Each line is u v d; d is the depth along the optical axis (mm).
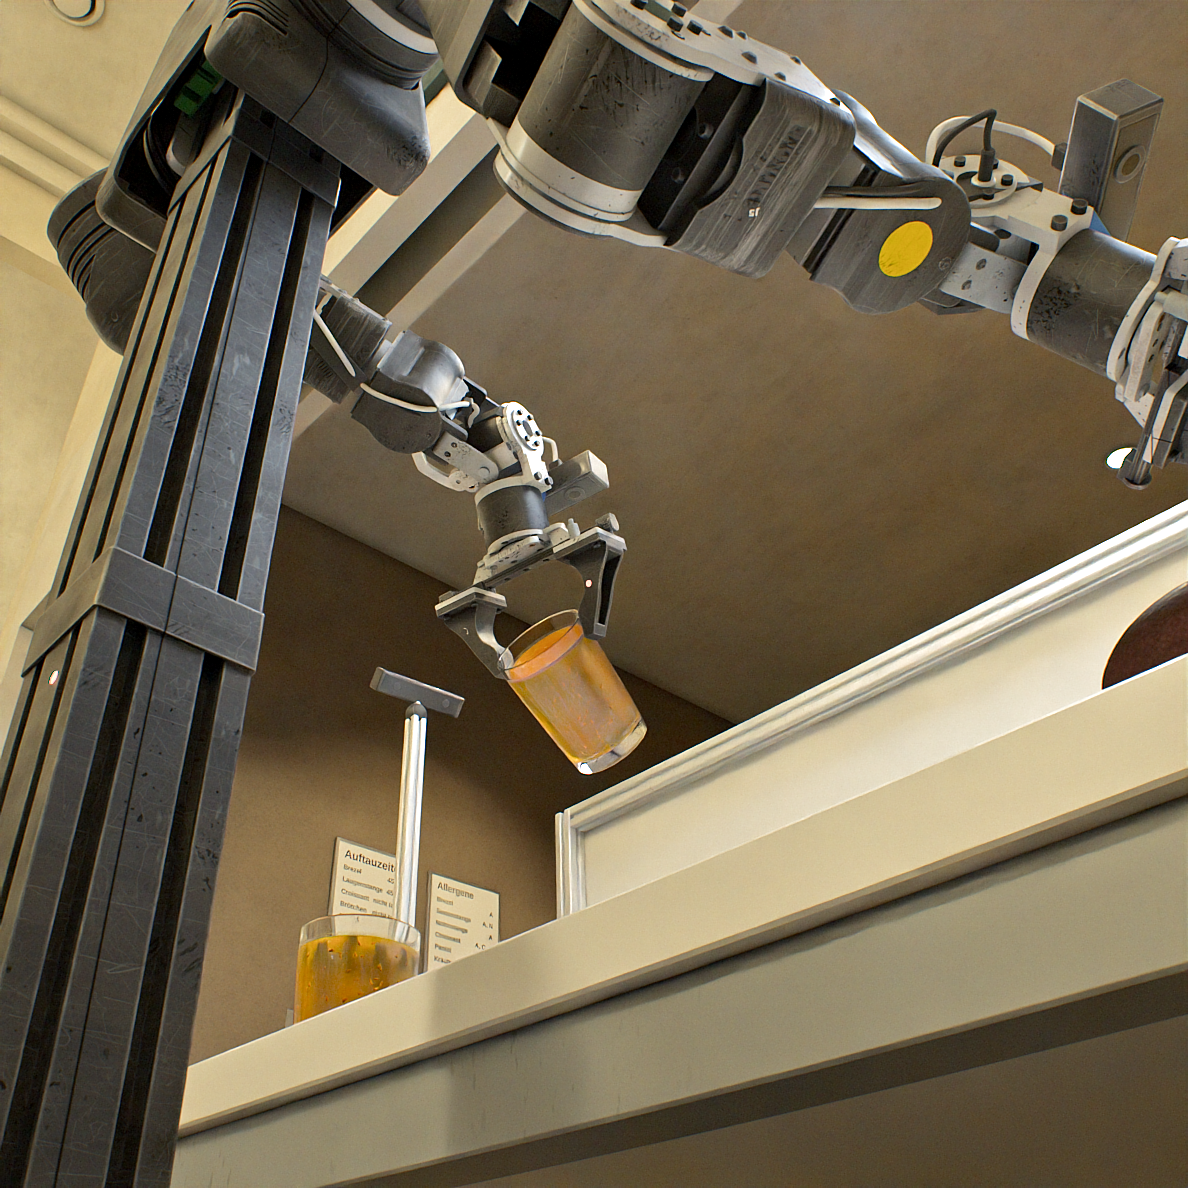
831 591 3474
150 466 428
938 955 320
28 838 339
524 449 972
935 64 2135
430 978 468
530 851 3125
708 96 442
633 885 1531
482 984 443
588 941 410
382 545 3247
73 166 3066
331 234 668
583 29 403
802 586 3450
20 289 3474
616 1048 393
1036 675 1216
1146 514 3216
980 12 2055
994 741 323
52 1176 296
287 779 2696
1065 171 547
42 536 2605
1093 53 2120
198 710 406
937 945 321
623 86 405
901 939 331
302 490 3053
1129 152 521
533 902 3046
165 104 642
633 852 1557
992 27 2078
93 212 689
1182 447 515
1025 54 2120
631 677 3803
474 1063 443
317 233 568
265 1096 522
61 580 436
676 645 3686
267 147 568
